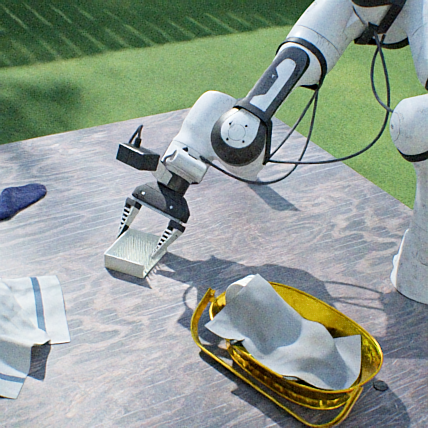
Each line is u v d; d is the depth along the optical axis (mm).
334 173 2061
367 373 1406
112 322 1536
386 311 1611
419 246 1611
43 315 1535
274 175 2035
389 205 1947
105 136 2155
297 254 1756
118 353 1467
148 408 1360
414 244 1621
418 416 1381
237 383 1421
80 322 1531
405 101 1493
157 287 1632
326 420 1361
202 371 1441
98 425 1323
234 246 1767
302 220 1870
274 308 1431
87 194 1909
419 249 1613
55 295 1576
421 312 1615
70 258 1696
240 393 1401
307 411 1375
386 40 1726
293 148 2160
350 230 1846
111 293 1608
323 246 1787
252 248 1765
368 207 1934
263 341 1426
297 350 1401
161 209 1695
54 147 2089
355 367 1437
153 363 1450
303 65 1643
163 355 1469
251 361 1393
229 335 1419
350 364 1445
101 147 2103
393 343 1533
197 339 1486
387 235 1838
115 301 1588
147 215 1849
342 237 1821
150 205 1725
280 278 1681
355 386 1332
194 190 1952
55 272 1654
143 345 1488
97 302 1582
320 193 1975
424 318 1600
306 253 1761
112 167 2021
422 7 1597
